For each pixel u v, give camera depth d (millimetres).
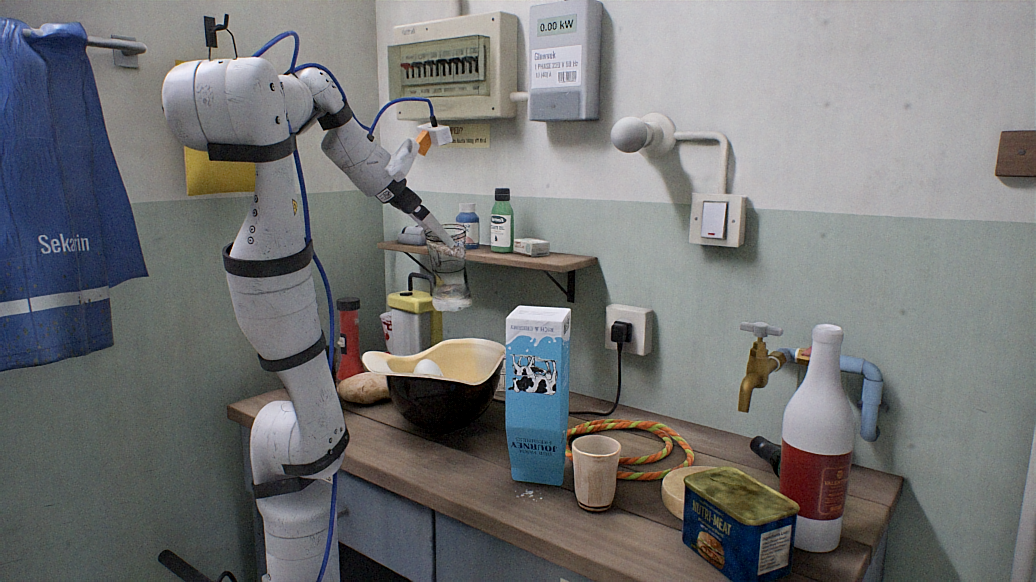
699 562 832
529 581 927
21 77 982
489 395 1195
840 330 819
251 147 685
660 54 1190
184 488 1370
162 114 1245
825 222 1068
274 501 858
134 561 1309
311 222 1530
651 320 1273
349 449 1142
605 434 1204
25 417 1133
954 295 979
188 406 1355
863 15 994
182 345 1329
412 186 1617
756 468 1080
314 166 1518
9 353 1004
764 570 784
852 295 1061
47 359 1013
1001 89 911
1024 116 900
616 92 1253
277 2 1398
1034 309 926
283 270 743
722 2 1112
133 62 1192
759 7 1079
